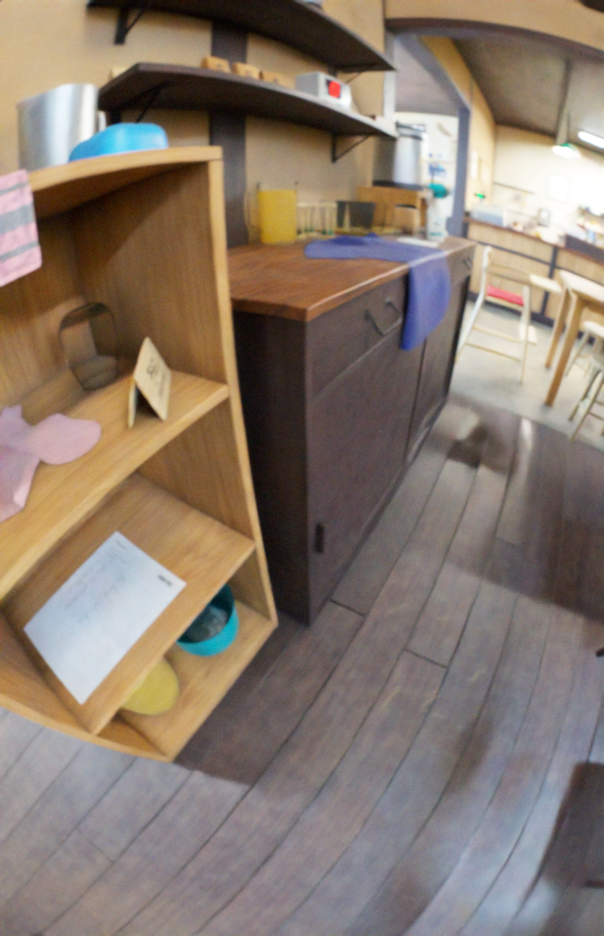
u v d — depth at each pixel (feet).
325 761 2.271
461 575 3.527
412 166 3.110
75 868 1.110
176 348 1.513
